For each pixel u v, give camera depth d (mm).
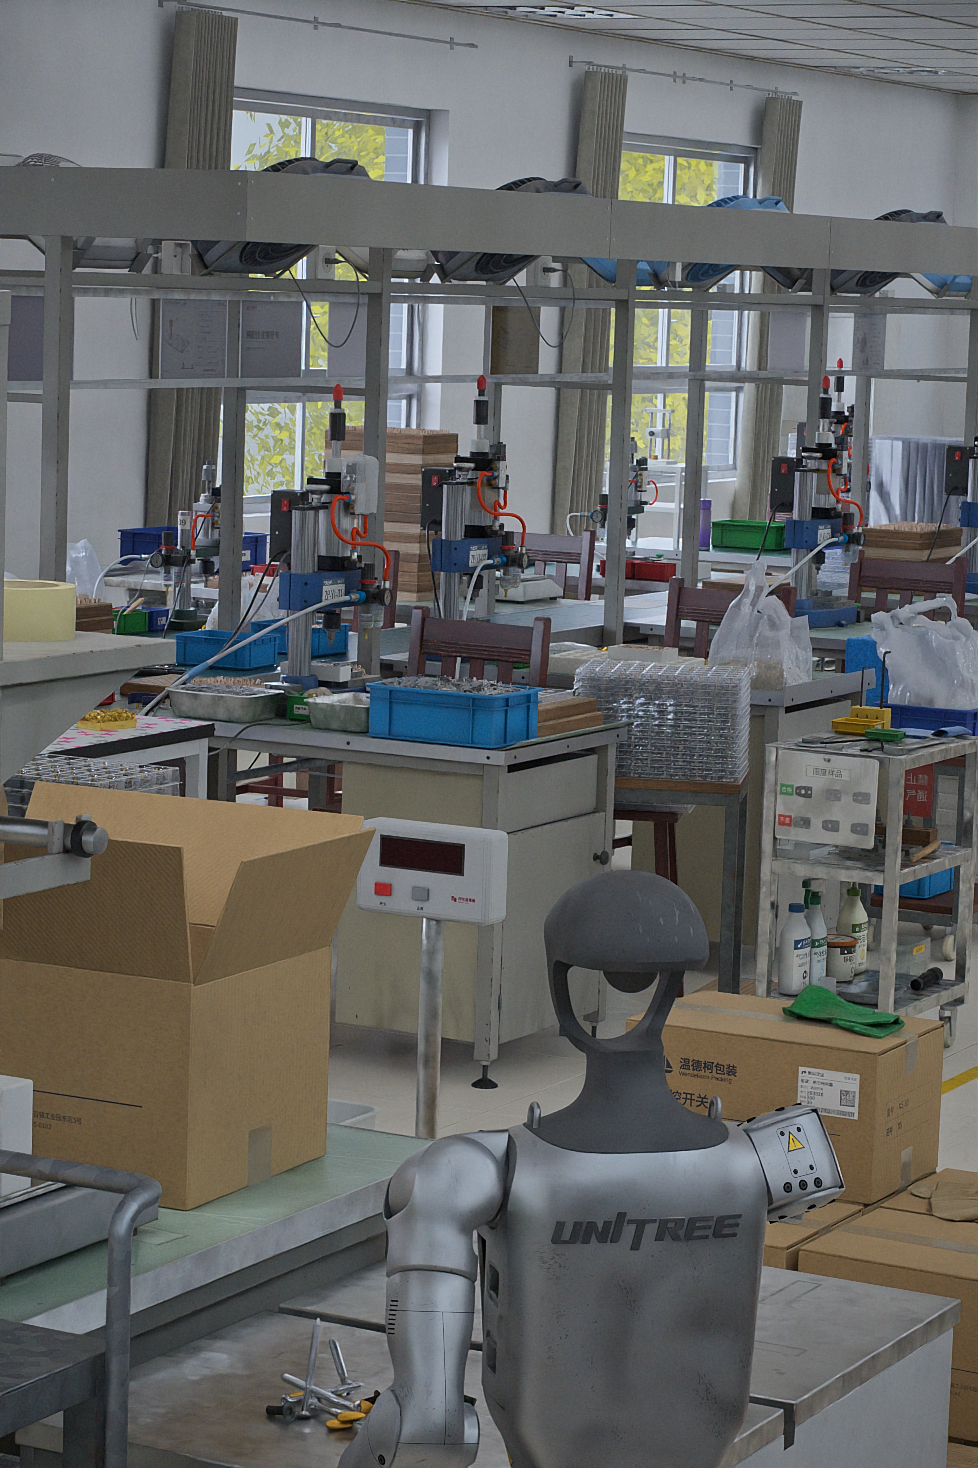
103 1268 3475
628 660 9543
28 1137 3275
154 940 3672
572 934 2737
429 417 15166
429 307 15117
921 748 8324
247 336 9451
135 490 13222
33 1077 3762
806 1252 5335
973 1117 7933
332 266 9329
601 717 8466
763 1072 5665
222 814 4034
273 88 13796
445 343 15129
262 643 9438
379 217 8542
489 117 15288
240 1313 3775
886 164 19070
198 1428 3228
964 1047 8664
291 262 9119
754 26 15294
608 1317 2734
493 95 15301
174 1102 3688
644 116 16553
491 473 9778
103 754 7652
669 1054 5738
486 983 8026
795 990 8385
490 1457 3175
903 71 18092
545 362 15921
